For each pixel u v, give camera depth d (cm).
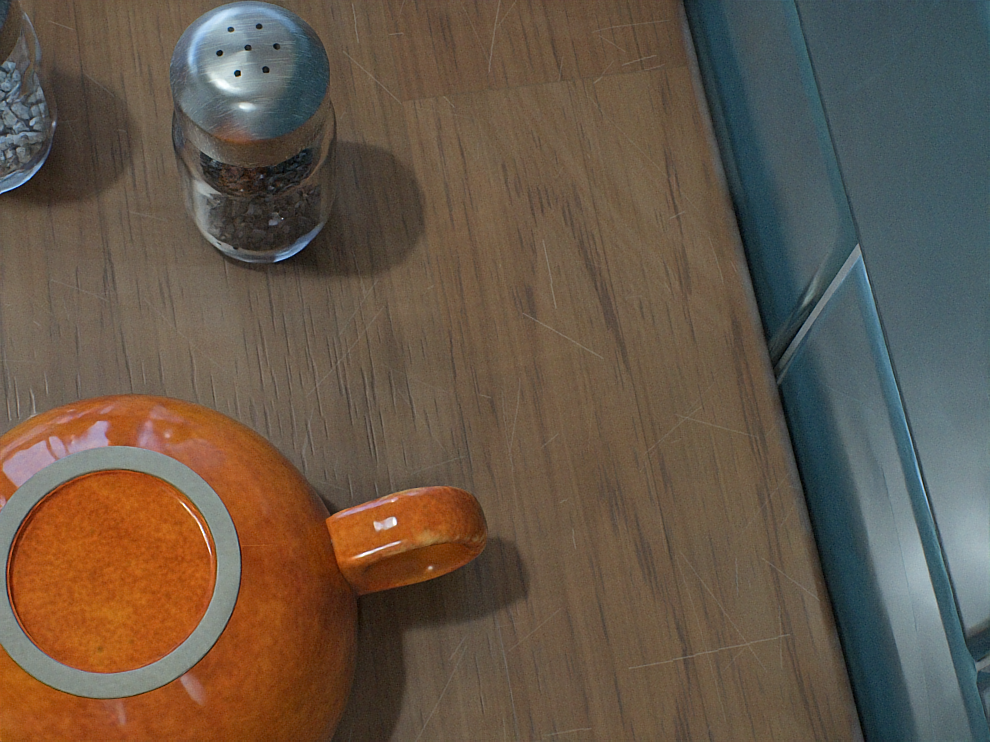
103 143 49.8
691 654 46.5
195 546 39.0
